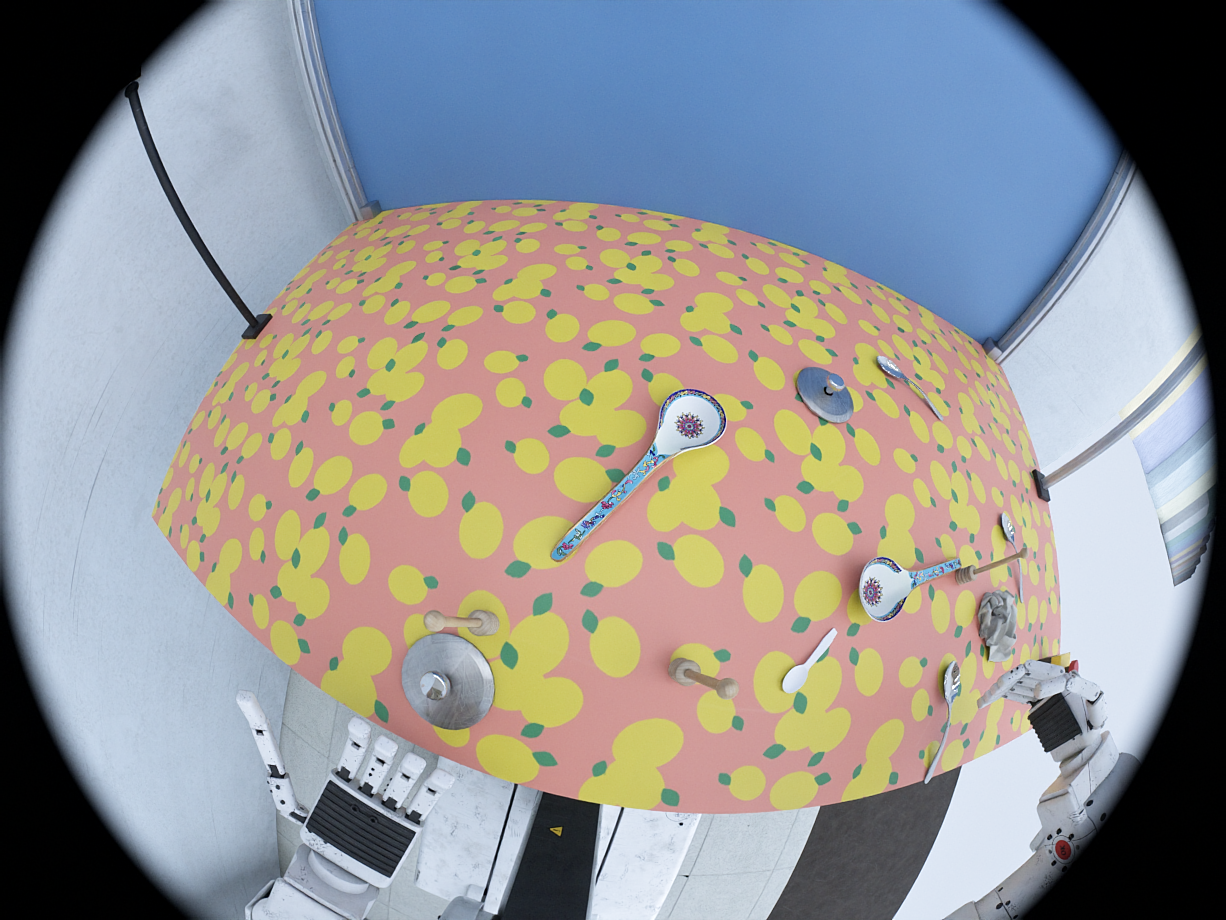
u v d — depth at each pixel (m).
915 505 0.314
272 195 0.416
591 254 0.478
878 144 0.287
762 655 0.254
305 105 0.320
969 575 0.251
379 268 0.480
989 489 0.326
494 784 0.452
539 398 0.356
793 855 0.559
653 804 0.198
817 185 0.409
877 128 0.262
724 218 0.535
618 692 0.242
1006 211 0.222
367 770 0.147
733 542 0.297
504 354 0.382
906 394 0.389
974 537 0.295
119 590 0.199
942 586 0.271
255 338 0.419
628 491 0.301
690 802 0.197
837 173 0.372
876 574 0.275
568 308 0.418
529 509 0.306
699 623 0.267
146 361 0.260
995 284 0.359
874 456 0.340
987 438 0.369
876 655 0.246
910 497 0.319
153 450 0.319
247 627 0.230
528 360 0.379
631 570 0.285
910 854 0.420
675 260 0.478
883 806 0.593
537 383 0.365
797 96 0.278
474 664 0.240
